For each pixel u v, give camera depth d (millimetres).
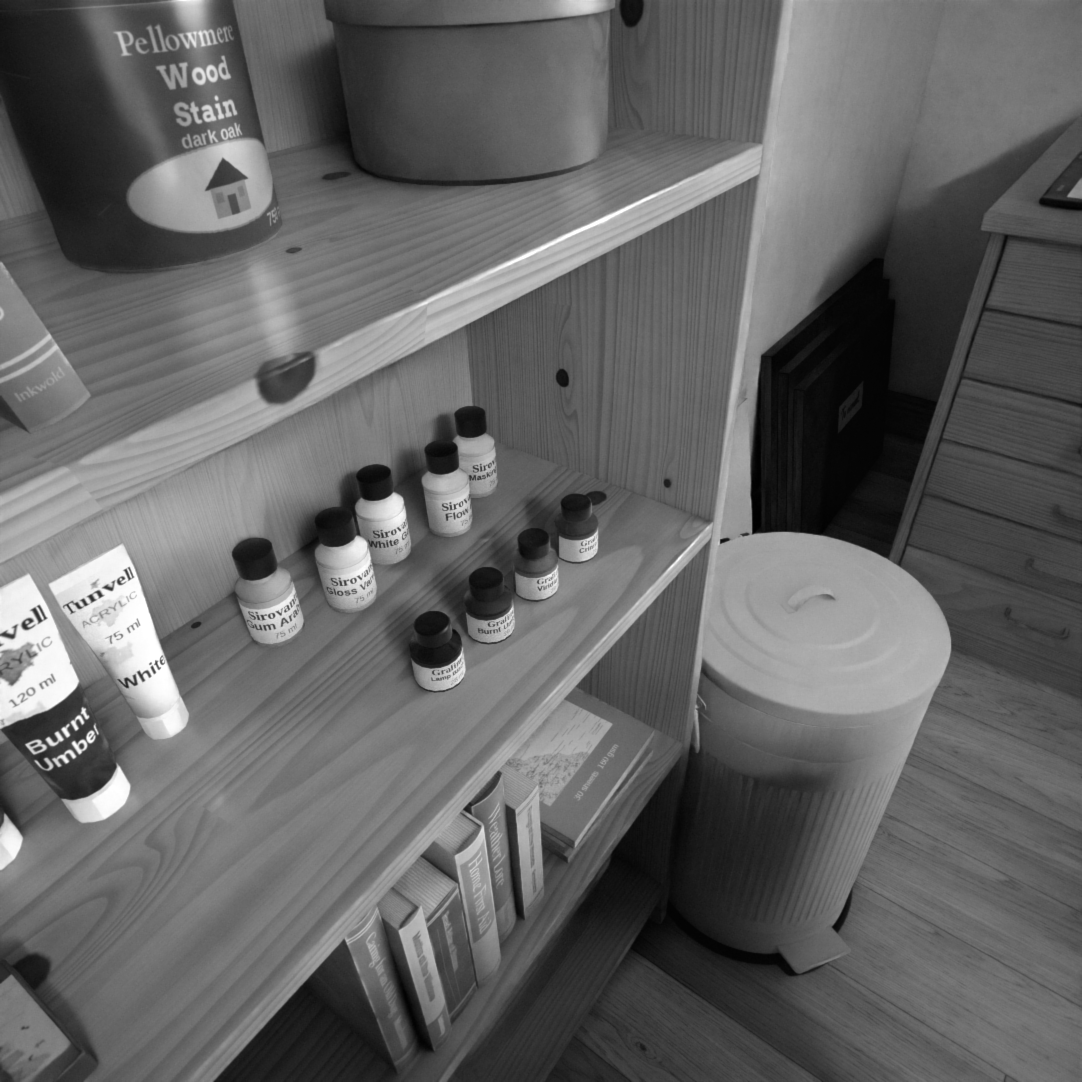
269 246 390
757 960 1163
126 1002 416
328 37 565
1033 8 1687
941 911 1220
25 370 237
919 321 2155
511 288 370
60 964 433
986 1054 1065
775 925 1109
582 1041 1094
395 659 606
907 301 2147
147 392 268
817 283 1744
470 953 687
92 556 560
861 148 1663
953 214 1975
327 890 461
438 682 569
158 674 529
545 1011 1015
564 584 669
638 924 1099
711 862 1072
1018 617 1516
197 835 492
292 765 532
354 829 492
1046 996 1120
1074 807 1353
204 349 294
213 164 353
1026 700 1539
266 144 556
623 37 554
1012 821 1336
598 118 486
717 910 1130
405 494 783
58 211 355
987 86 1803
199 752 543
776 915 1090
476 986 728
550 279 392
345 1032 702
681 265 617
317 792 514
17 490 223
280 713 568
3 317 228
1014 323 1261
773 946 1149
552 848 825
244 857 480
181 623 643
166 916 452
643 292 651
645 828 1091
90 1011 413
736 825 995
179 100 332
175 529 607
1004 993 1125
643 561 689
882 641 886
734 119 537
